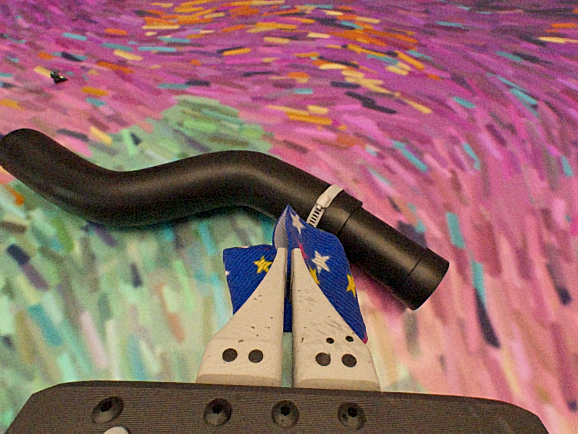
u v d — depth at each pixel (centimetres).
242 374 8.3
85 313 22.3
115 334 21.6
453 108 30.2
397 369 19.9
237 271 21.8
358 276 22.8
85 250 24.6
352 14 38.0
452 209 25.1
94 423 6.4
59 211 26.4
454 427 6.8
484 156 27.4
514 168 26.7
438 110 30.1
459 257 23.2
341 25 37.1
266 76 33.4
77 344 21.3
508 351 20.1
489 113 29.7
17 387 20.2
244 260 22.2
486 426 6.9
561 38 34.4
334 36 36.1
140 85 33.5
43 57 36.4
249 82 33.0
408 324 21.1
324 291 18.2
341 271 19.5
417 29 36.1
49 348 21.3
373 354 20.3
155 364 20.6
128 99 32.5
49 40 37.9
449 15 37.1
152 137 29.9
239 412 6.8
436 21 36.7
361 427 6.6
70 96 33.1
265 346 9.2
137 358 20.8
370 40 35.5
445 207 25.2
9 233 25.6
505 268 22.7
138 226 25.4
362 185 26.5
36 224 25.9
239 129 30.0
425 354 20.2
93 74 34.6
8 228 25.8
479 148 27.8
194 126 30.4
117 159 28.8
